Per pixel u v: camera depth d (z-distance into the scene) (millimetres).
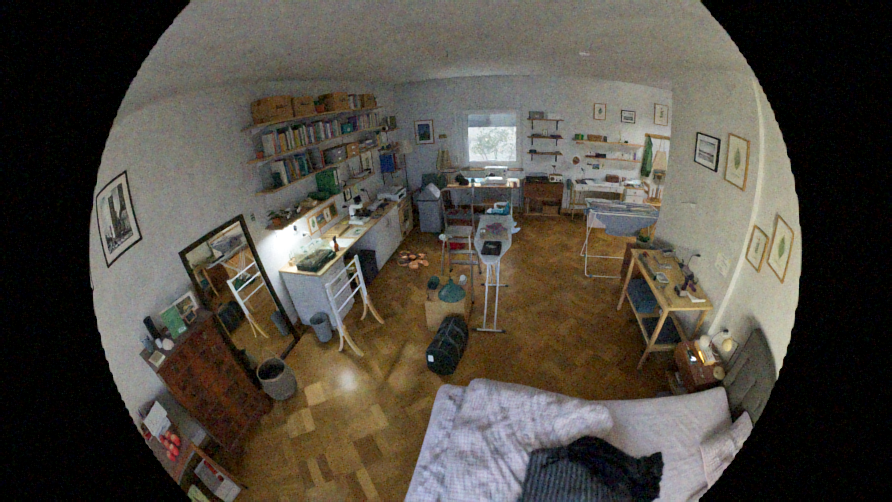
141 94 788
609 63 2604
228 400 1671
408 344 2872
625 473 906
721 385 1305
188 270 1725
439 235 4849
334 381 2456
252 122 2286
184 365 1332
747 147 1194
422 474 1191
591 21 1252
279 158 2740
